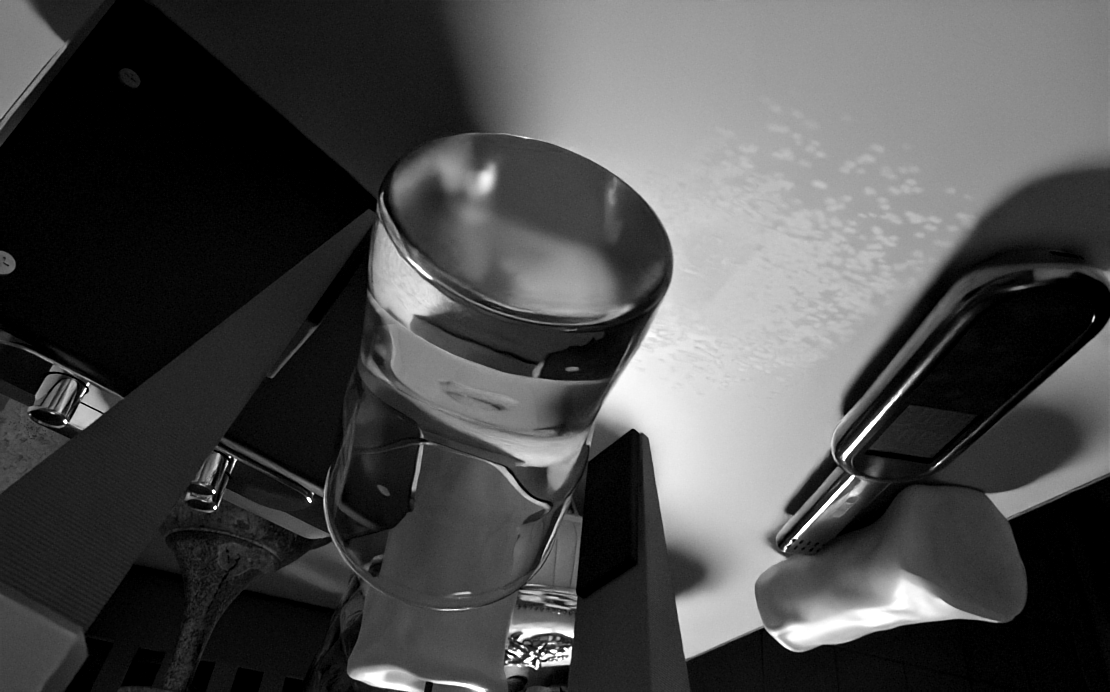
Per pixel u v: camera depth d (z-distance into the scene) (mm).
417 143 208
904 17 168
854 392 280
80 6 185
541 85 190
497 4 175
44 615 55
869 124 190
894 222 213
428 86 194
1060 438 290
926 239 218
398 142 209
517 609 329
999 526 320
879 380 255
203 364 83
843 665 1397
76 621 59
